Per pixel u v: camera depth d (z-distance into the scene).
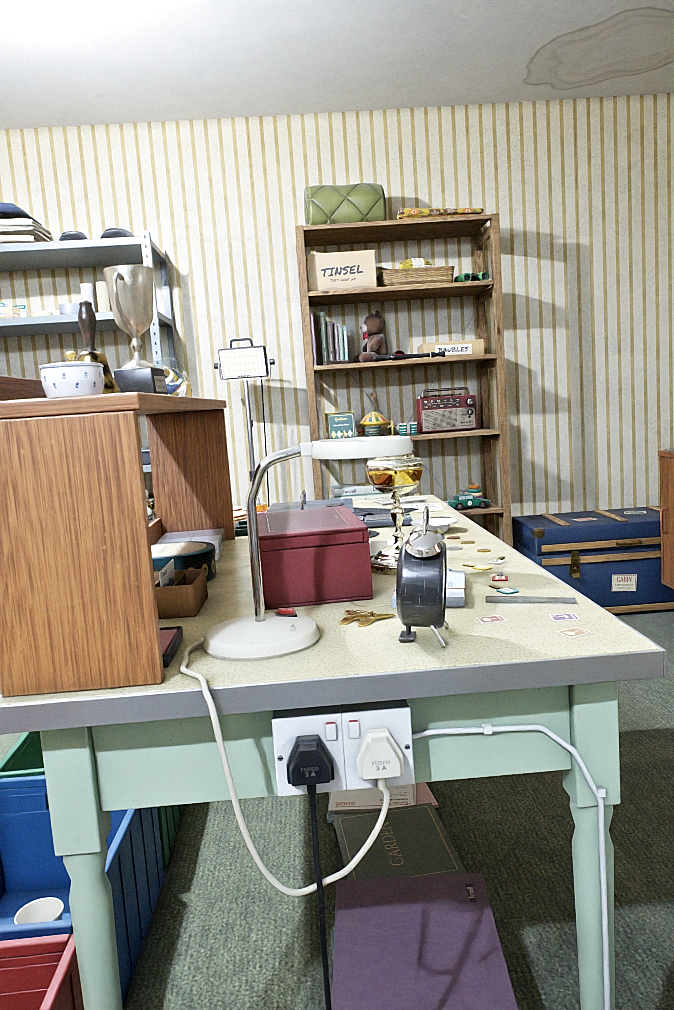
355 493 3.569
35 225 3.270
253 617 0.932
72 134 3.529
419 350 3.619
